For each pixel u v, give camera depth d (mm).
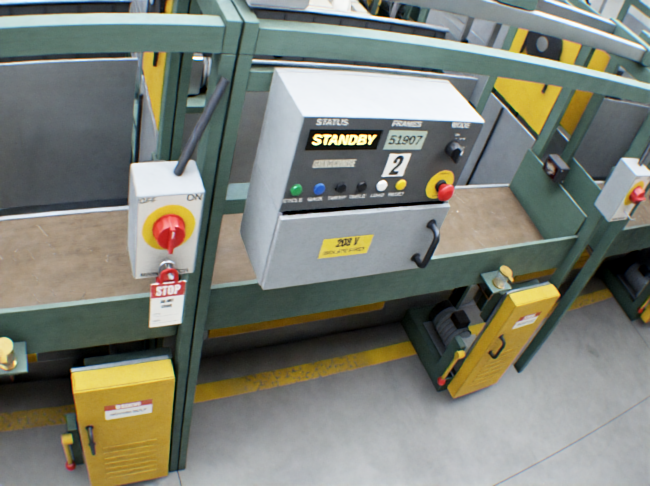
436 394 2487
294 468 2045
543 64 1263
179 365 1463
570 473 2346
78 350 1948
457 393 2369
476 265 1845
